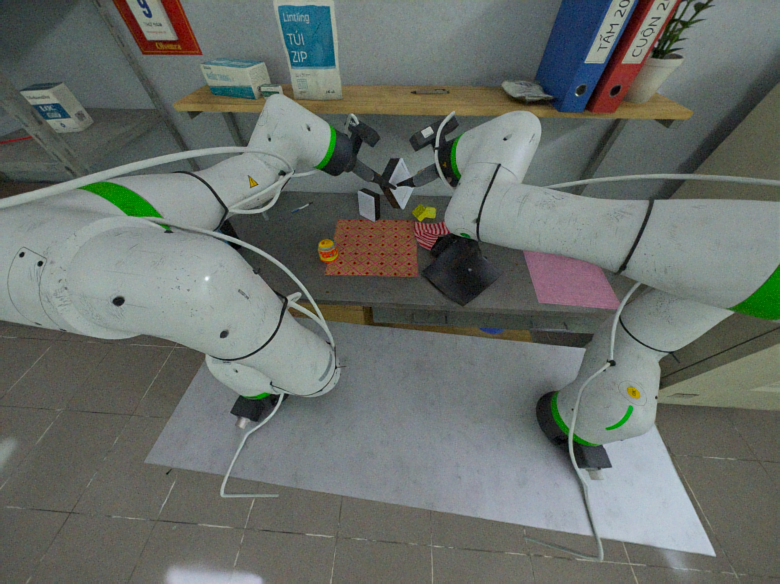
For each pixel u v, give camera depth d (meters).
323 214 1.267
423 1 0.843
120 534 1.176
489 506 0.600
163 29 0.919
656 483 0.625
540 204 0.378
